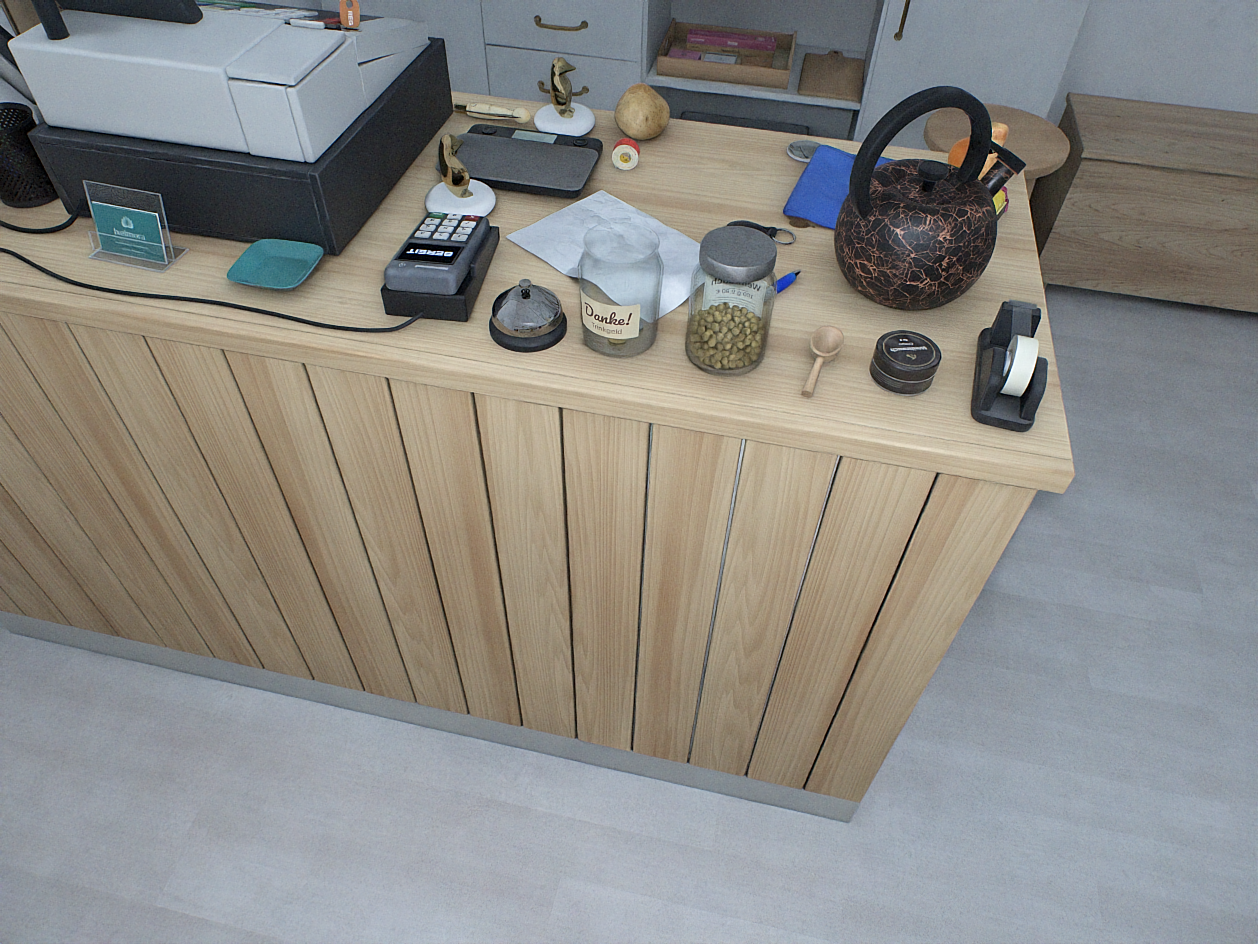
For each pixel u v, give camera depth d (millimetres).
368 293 977
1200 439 2172
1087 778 1569
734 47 2434
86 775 1530
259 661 1545
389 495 1088
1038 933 1392
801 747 1331
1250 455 2138
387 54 1071
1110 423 2203
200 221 1026
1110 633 1779
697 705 1350
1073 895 1433
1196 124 2334
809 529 960
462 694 1459
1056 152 1914
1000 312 902
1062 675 1710
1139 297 2575
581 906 1403
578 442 940
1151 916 1413
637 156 1162
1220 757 1602
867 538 950
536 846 1465
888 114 850
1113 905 1423
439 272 902
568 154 1159
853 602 1038
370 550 1192
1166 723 1646
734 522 979
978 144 901
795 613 1082
